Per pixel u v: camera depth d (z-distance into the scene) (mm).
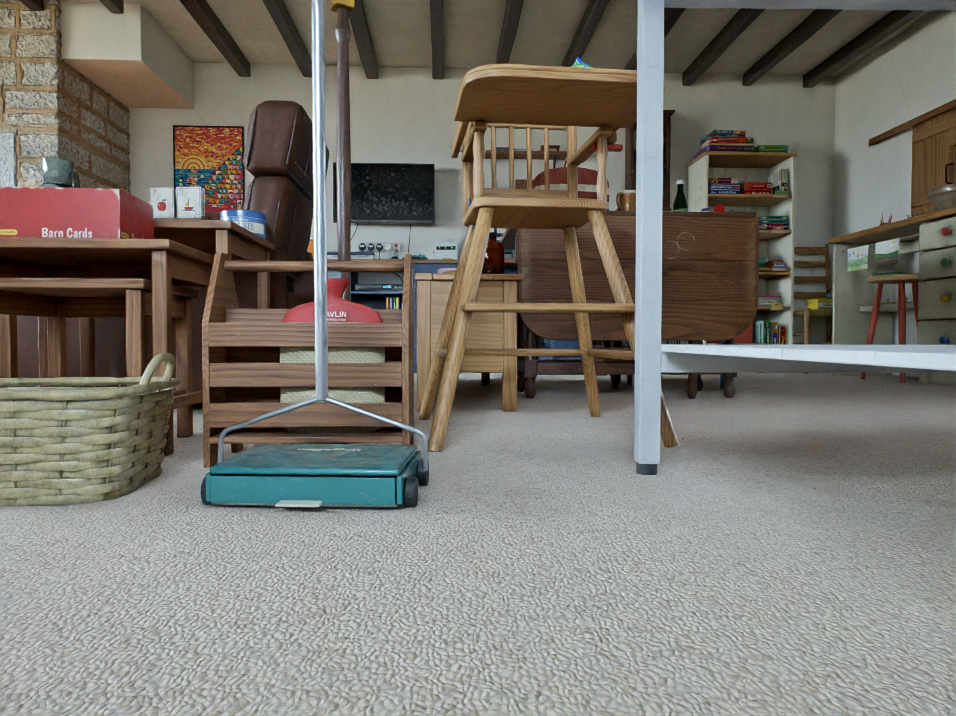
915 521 857
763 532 808
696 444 1479
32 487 928
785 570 675
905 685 452
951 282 3255
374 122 4783
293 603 590
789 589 624
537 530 815
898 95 4262
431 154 4810
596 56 4601
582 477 1126
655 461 1145
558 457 1315
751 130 4925
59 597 603
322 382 981
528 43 4399
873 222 4511
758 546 753
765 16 4027
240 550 737
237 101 4730
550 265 2502
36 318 1963
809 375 4264
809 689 446
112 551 733
